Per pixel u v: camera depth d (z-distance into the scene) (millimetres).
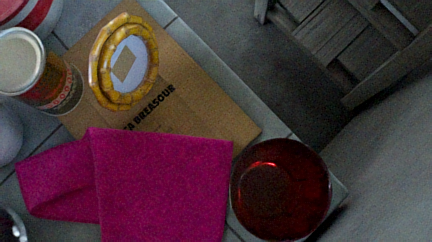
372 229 379
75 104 513
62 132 518
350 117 1344
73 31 539
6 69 404
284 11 1403
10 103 525
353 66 1237
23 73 403
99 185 489
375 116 966
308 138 1335
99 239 497
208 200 498
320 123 1342
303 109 1350
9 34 409
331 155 1049
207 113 515
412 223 316
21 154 514
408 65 857
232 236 496
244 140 509
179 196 492
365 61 1239
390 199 407
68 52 530
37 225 500
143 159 492
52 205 502
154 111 516
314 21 1260
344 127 1322
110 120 515
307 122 1343
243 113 515
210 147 502
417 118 594
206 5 1409
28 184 506
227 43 1387
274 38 1388
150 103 518
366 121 1025
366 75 1232
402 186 408
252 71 1371
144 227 488
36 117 522
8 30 408
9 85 401
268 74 1369
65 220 499
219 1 1411
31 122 521
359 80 1231
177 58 526
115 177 490
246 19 1400
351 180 626
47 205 502
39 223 501
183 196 493
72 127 514
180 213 490
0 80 402
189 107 517
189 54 532
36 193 496
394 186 430
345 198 504
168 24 538
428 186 350
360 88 1142
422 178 378
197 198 496
